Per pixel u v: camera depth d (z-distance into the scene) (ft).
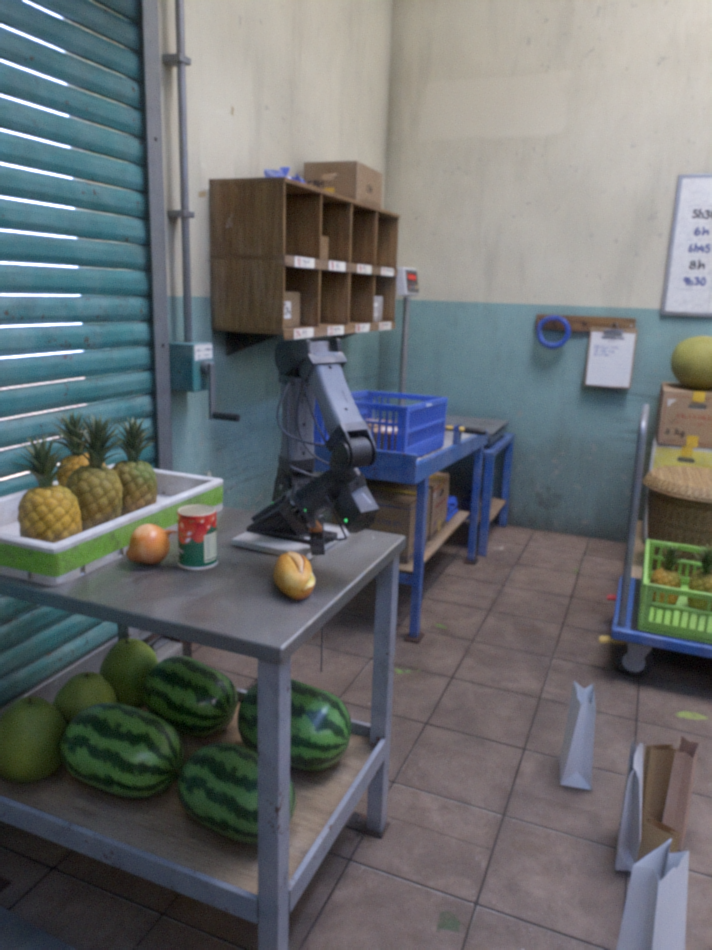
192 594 4.114
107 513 4.665
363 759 5.405
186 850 4.477
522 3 11.628
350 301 10.812
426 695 7.744
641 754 5.632
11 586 4.186
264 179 7.903
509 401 13.100
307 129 10.165
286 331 8.258
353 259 10.652
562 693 7.873
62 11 5.825
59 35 5.807
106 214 6.597
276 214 7.938
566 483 13.025
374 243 10.477
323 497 4.407
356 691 7.777
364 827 5.777
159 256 7.177
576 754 6.353
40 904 4.988
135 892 5.113
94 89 6.241
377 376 13.958
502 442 12.264
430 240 13.020
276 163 9.501
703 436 10.666
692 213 11.302
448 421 12.499
